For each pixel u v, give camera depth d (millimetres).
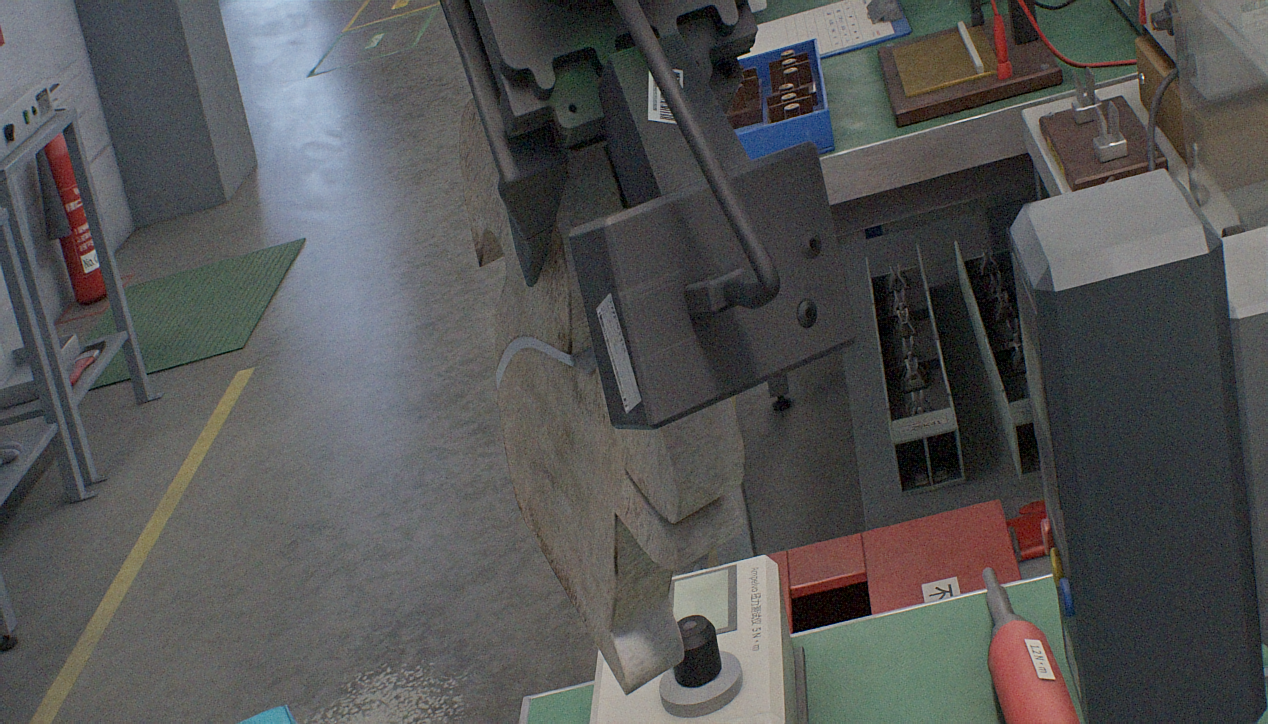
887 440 2641
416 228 5242
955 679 947
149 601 3521
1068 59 1759
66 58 5824
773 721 839
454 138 6040
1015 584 1010
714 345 471
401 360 4313
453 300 4592
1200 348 578
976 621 989
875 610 1720
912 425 2485
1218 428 585
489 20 495
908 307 2912
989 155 1760
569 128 498
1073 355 580
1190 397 582
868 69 1998
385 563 3381
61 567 3787
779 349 478
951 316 2965
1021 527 2306
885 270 3218
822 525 3049
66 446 4053
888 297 2999
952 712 923
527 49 495
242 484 3911
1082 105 1602
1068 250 583
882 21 2144
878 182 1773
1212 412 583
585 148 513
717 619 924
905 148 1762
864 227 1830
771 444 3372
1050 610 978
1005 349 2666
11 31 5453
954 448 2518
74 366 4359
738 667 867
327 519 3628
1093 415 586
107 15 5970
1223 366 580
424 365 4241
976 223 3296
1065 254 581
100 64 6018
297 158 6408
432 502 3561
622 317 465
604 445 580
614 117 494
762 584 944
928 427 2467
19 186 5344
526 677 2883
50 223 5345
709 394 471
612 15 505
